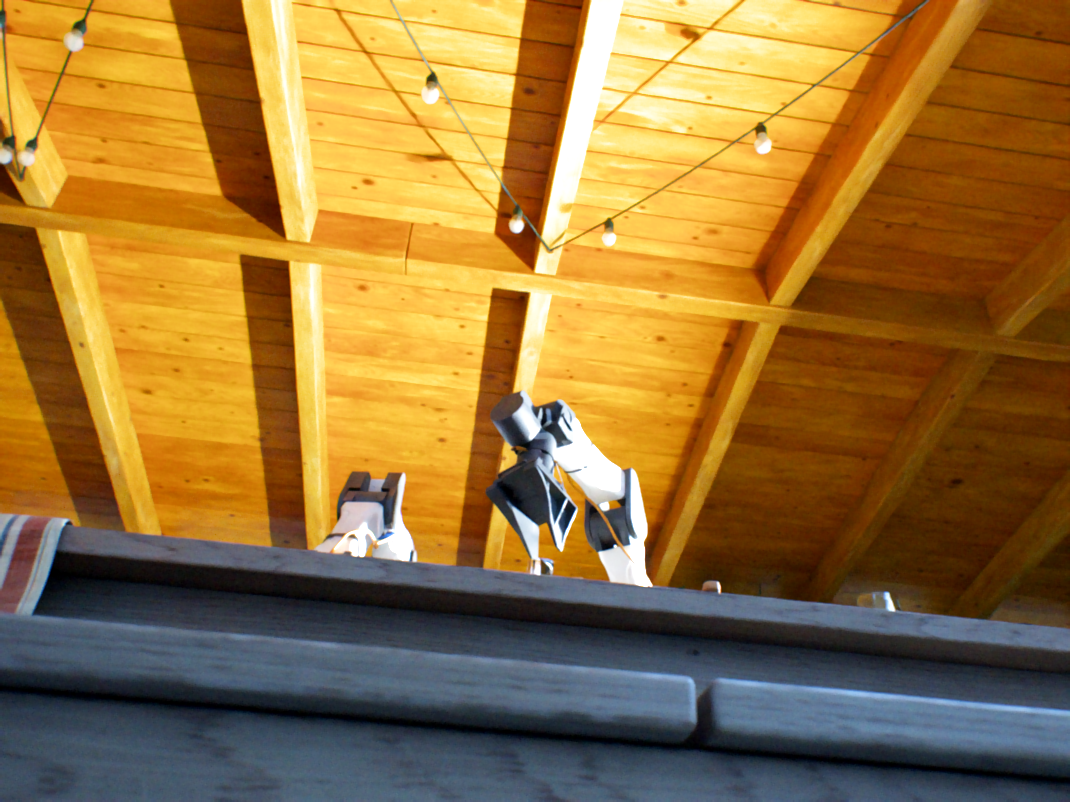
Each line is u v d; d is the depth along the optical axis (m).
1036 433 3.788
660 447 3.898
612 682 0.350
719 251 3.135
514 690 0.342
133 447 3.890
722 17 2.306
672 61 2.437
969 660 1.028
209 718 0.336
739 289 3.137
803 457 3.924
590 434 3.849
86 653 0.328
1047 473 3.965
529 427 1.330
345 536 1.337
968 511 4.162
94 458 4.025
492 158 2.804
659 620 0.976
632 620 0.979
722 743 0.356
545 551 4.449
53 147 2.868
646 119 2.624
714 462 3.714
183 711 0.337
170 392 3.722
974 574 4.512
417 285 3.306
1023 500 4.098
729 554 4.436
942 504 4.130
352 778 0.331
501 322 3.422
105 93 2.667
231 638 0.339
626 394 3.677
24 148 2.692
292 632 0.944
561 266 3.079
